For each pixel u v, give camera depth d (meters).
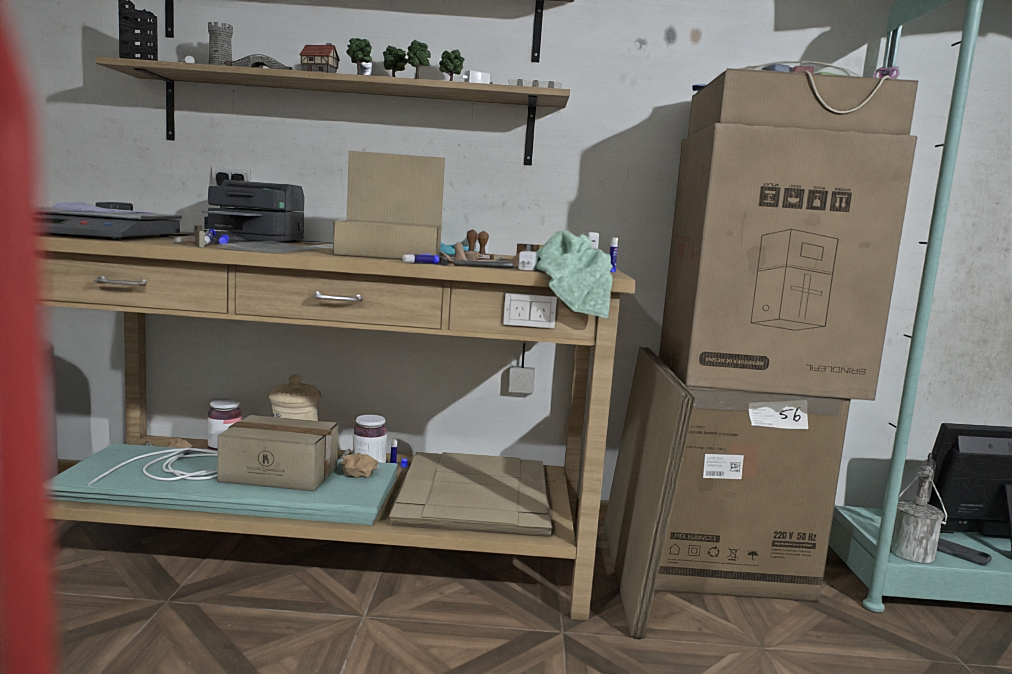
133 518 1.791
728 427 1.899
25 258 0.348
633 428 2.130
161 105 2.229
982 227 2.229
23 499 0.364
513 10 2.157
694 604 1.922
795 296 1.831
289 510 1.816
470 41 2.175
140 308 1.710
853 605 1.976
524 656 1.642
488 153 2.229
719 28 2.152
